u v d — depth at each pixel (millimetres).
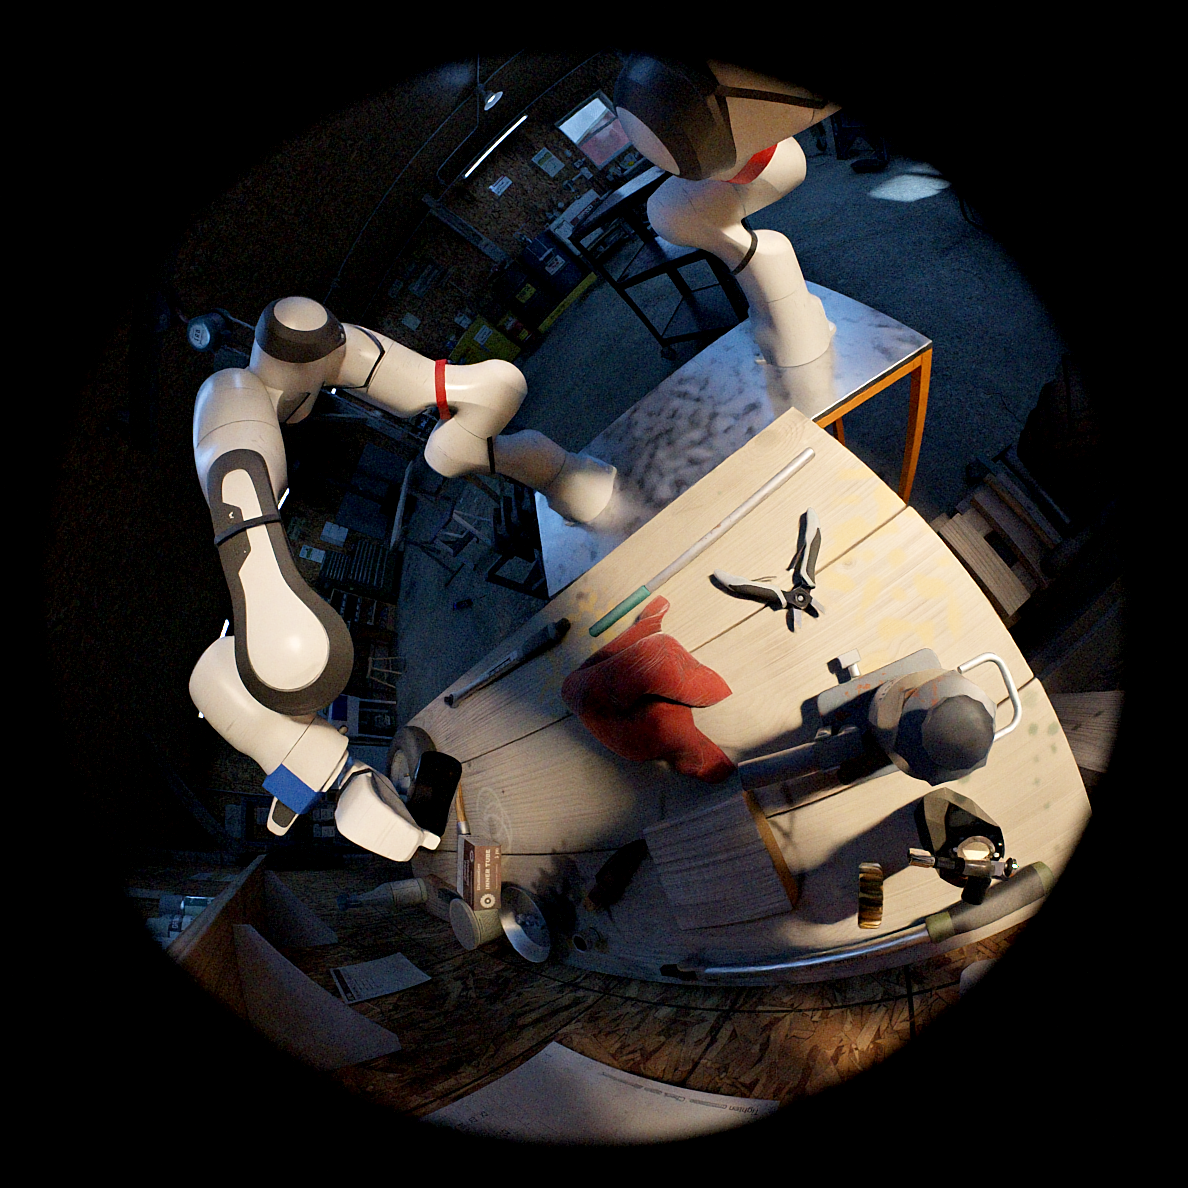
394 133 694
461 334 4215
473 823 616
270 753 201
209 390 174
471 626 2701
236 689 191
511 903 447
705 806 306
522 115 1396
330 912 624
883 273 846
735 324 1295
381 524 5941
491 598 2573
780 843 252
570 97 1382
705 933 257
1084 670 205
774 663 322
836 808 228
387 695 4171
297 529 4383
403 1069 109
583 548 725
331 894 834
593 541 708
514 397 475
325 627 204
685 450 592
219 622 2583
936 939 94
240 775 2209
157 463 816
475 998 277
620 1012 224
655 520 495
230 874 814
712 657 376
